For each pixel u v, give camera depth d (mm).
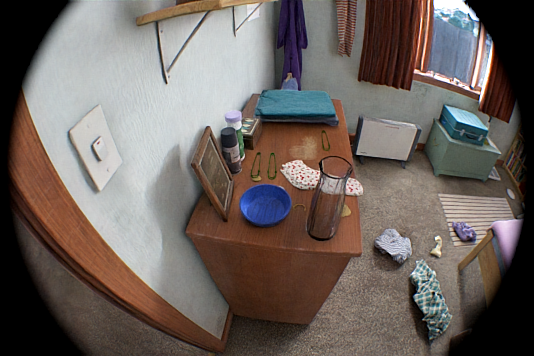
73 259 239
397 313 1106
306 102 1012
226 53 813
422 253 1400
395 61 1649
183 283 627
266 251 601
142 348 961
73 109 234
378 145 2065
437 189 1858
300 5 1524
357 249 534
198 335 683
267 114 917
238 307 1061
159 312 453
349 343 1018
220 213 586
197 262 735
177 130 557
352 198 658
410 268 1330
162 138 494
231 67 894
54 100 193
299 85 1985
